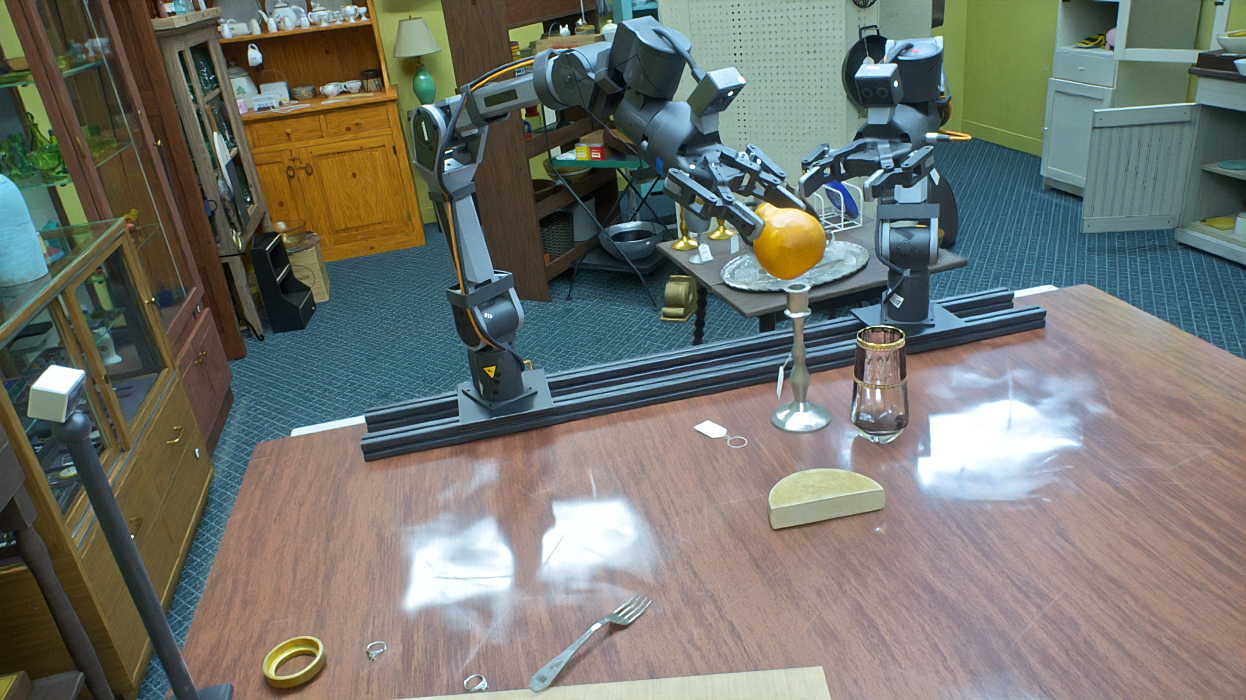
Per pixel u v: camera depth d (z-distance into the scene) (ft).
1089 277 12.383
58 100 8.010
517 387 4.316
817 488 3.427
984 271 12.996
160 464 8.042
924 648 2.759
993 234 14.377
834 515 3.394
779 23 10.811
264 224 16.100
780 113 11.281
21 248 6.584
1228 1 12.334
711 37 11.382
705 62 11.572
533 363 11.790
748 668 2.762
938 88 3.365
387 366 12.217
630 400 4.363
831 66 10.671
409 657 2.968
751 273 7.311
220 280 12.638
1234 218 12.922
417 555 3.476
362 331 13.506
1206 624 2.724
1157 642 2.680
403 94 17.652
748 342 4.689
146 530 7.443
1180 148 12.566
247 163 15.203
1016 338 4.614
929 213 4.439
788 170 11.542
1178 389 3.984
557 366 11.625
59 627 5.885
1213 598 2.818
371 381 11.827
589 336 12.401
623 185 19.401
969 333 4.627
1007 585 2.971
